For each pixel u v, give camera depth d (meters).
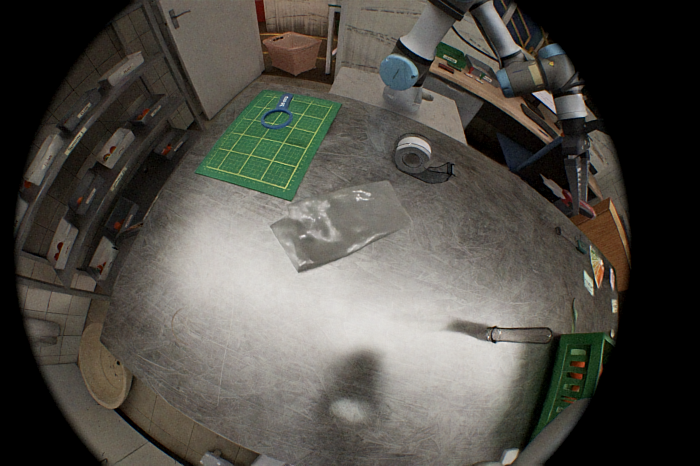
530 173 0.919
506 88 0.230
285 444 0.220
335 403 0.246
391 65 0.332
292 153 0.368
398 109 0.517
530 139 1.245
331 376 0.259
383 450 0.219
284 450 0.216
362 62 1.468
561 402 0.177
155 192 1.165
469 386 0.251
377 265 0.311
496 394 0.242
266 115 0.400
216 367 0.253
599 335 0.158
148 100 0.943
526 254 0.332
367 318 0.287
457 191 0.366
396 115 0.427
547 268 0.324
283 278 0.300
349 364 0.265
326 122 0.400
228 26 1.075
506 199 0.373
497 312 0.292
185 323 0.269
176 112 1.359
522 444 0.194
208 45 1.059
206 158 0.361
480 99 0.891
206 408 0.229
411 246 0.324
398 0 0.821
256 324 0.277
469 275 0.312
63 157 0.430
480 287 0.306
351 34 1.230
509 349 0.269
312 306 0.289
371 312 0.289
